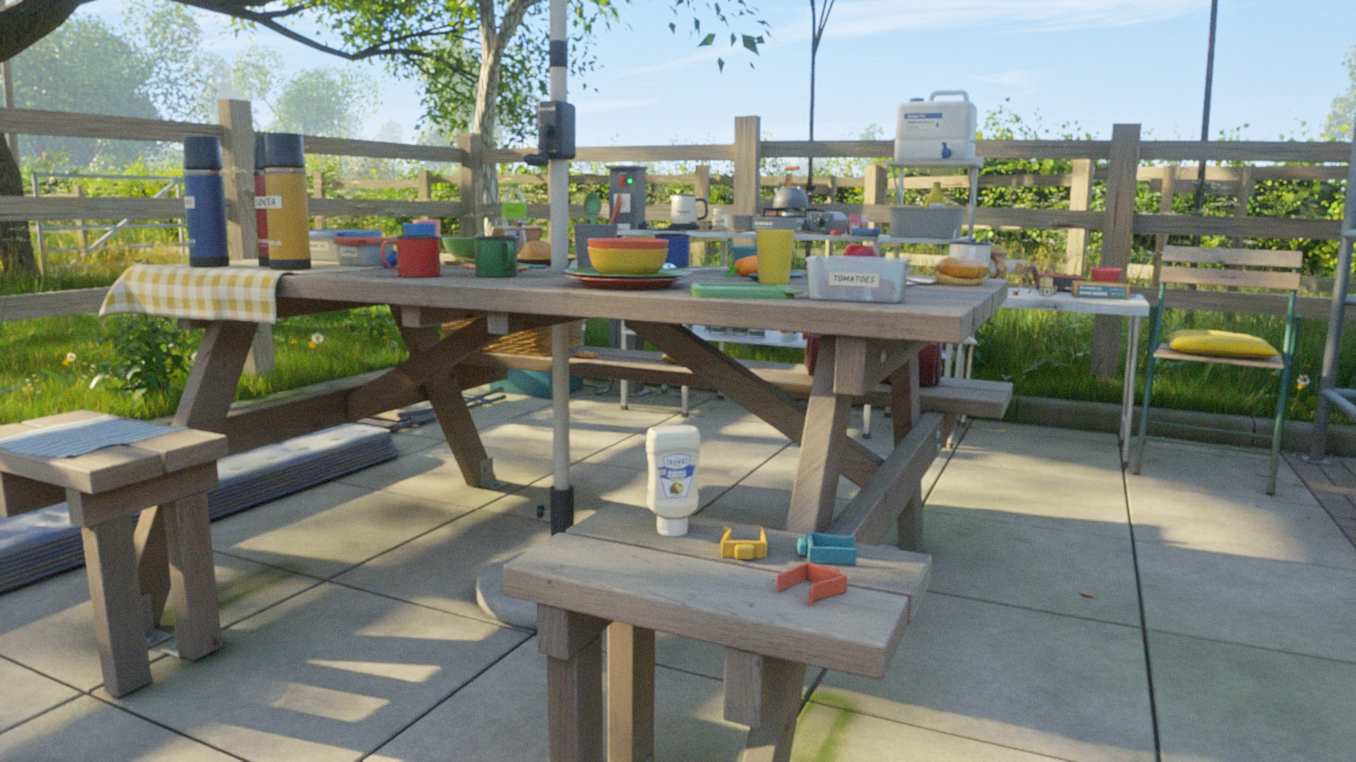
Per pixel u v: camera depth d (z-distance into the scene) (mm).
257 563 2219
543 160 1818
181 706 1564
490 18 7507
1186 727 1538
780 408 1844
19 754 1398
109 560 1537
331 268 1967
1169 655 1802
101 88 49036
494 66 7535
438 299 1594
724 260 4142
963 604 2048
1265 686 1673
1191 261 3191
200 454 1643
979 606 2037
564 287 1550
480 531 2476
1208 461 3281
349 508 2645
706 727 1543
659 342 1936
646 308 1421
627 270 1533
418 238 1712
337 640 1830
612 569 1091
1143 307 3038
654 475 1188
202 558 1714
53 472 1494
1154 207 11935
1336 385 3725
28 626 1840
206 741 1466
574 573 1077
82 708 1542
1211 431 3351
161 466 1567
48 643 1771
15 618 1873
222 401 1961
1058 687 1681
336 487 2842
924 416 2135
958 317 1220
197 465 1688
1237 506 2758
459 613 1974
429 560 2264
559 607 1073
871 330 1275
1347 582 2163
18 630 1820
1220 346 2904
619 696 1286
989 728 1545
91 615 1903
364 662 1743
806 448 1354
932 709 1606
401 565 2228
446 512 2627
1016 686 1686
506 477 2984
